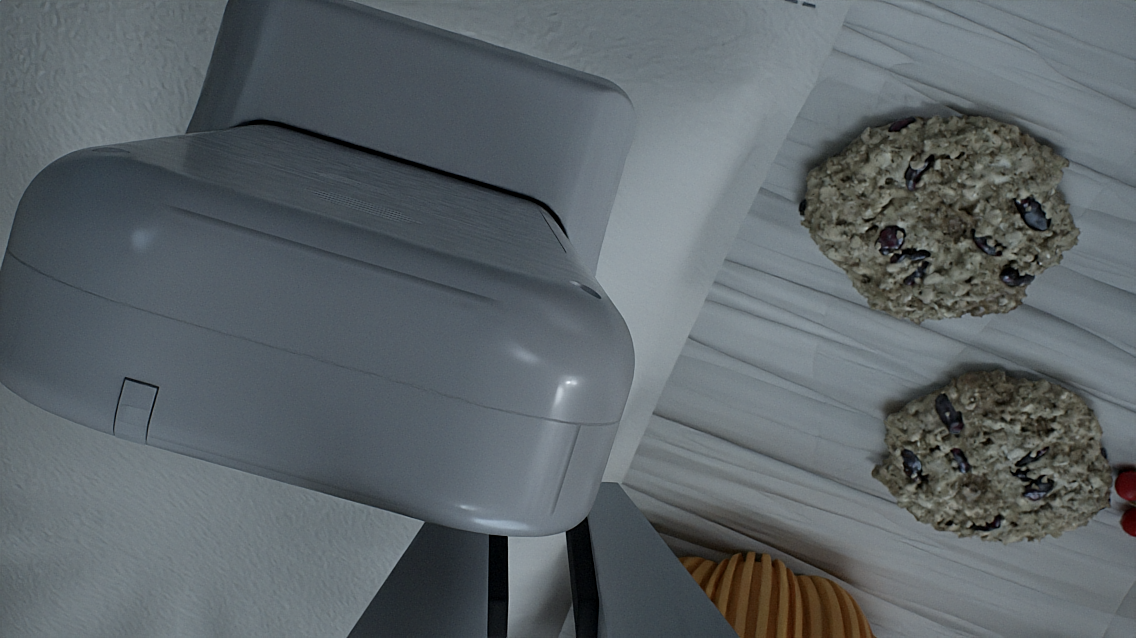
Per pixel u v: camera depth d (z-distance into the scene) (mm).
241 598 545
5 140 429
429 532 166
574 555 164
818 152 464
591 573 160
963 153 443
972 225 456
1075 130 444
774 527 570
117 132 422
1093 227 463
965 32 431
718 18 424
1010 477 514
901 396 519
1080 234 466
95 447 500
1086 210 460
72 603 549
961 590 573
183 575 541
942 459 515
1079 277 476
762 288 500
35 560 541
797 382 523
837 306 500
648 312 458
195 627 556
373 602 148
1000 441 502
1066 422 499
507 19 415
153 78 415
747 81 420
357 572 524
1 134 429
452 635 142
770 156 448
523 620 551
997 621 580
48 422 493
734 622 532
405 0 410
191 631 557
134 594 548
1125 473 517
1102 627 572
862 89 448
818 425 534
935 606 581
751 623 531
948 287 469
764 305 505
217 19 408
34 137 425
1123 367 494
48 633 561
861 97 449
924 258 465
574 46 416
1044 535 529
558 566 552
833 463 544
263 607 545
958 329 497
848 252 470
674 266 449
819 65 428
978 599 575
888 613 589
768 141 444
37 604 550
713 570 572
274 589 540
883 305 483
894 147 445
